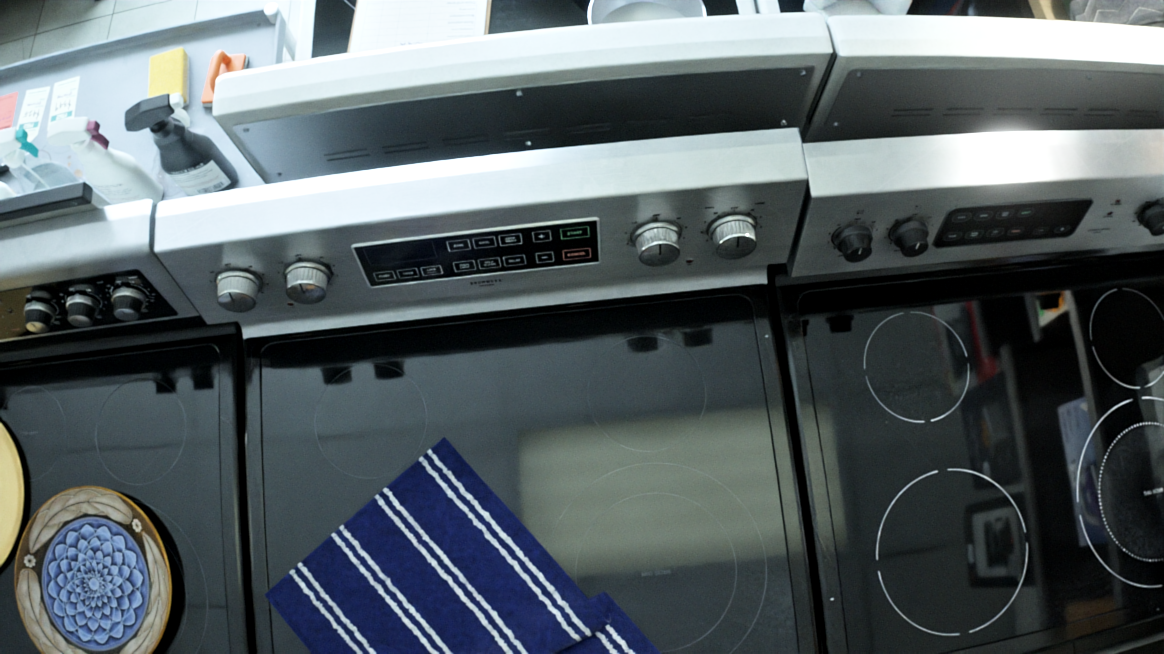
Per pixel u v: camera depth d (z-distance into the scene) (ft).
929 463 3.728
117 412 3.888
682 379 3.867
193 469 3.804
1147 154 3.208
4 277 3.133
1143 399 3.767
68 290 3.280
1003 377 3.825
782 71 3.332
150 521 3.666
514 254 3.350
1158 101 3.529
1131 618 3.471
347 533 3.701
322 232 3.118
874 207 3.271
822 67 3.337
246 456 3.815
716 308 3.954
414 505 3.730
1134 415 3.748
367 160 3.732
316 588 3.635
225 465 3.802
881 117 3.694
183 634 3.591
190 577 3.664
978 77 3.367
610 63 3.229
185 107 4.589
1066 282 3.946
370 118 3.398
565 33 3.270
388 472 3.785
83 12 8.231
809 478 3.726
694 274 3.938
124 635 3.564
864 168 3.203
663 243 3.214
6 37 8.217
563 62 3.231
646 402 3.843
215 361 3.946
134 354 3.968
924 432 3.767
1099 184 3.225
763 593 3.598
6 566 3.676
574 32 3.270
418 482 3.757
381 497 3.742
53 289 3.256
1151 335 3.856
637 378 3.874
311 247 3.188
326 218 3.106
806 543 3.659
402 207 3.108
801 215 3.354
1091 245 3.632
